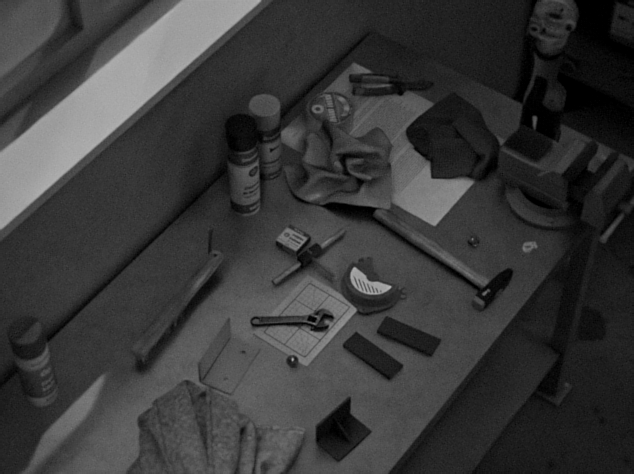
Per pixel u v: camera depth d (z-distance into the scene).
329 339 2.798
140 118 2.702
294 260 2.924
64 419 2.682
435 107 3.197
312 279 2.891
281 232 2.971
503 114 3.189
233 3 2.813
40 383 2.642
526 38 4.317
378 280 2.854
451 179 3.066
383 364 2.753
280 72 3.088
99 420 2.681
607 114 4.445
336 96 3.152
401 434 2.667
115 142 2.669
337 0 3.151
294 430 2.654
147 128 2.741
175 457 2.590
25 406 2.699
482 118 3.174
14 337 2.551
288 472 2.614
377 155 3.023
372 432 2.669
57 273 2.719
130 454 2.636
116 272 2.906
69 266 2.743
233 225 2.982
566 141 3.139
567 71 4.285
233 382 2.731
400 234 2.954
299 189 3.013
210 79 2.852
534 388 3.567
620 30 4.309
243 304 2.853
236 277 2.896
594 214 2.900
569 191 2.942
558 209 2.964
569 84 4.527
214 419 2.641
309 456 2.636
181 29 2.765
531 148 2.953
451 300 2.863
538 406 3.771
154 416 2.651
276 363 2.765
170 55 2.720
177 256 2.929
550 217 2.974
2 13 2.517
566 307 3.490
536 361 3.607
